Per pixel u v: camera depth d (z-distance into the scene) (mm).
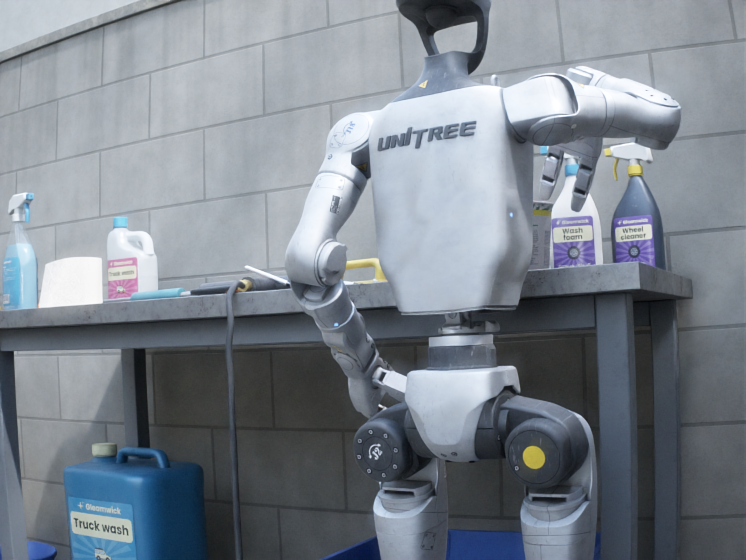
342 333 1289
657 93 1193
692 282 1788
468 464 2003
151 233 2476
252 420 2284
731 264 1750
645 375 1825
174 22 2485
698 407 1766
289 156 2270
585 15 1922
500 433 1121
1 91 2850
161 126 2481
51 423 2644
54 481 2631
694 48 1802
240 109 2352
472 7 1209
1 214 2805
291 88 2279
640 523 1807
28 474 2692
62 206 2659
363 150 1245
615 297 1294
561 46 1946
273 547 2237
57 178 2678
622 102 1142
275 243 2276
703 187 1785
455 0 1186
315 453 2192
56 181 2680
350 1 2211
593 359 1882
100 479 1939
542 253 1373
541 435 1076
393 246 1183
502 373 1141
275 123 2296
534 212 1365
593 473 1124
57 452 2627
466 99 1130
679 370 1791
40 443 2666
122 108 2560
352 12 2206
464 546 1832
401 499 1228
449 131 1132
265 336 1585
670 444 1686
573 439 1084
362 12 2192
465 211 1122
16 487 1931
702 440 1757
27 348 1886
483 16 1216
